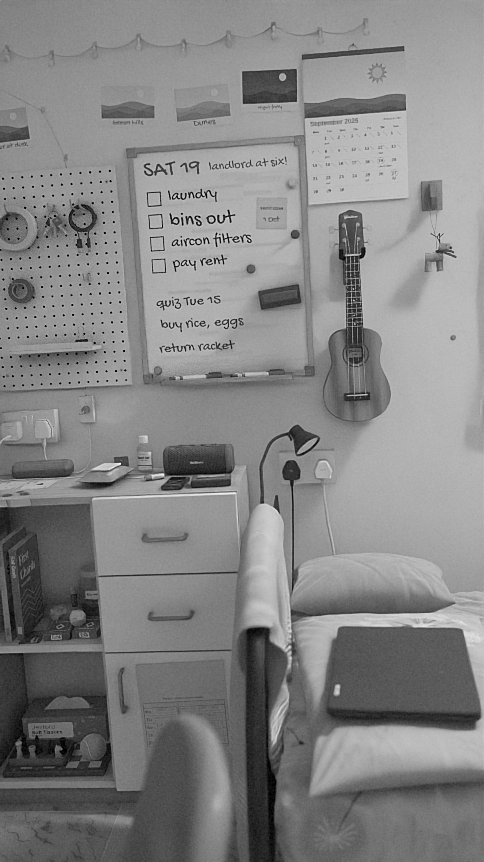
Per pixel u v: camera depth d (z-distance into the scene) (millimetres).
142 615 1987
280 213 2135
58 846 1964
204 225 2155
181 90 2114
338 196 2122
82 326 2208
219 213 2147
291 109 2101
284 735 1512
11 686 2277
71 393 2262
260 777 1267
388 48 2058
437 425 2198
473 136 2079
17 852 1950
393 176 2104
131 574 1973
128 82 2123
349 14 2057
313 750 1312
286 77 2090
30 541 2167
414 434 2206
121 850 1936
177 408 2245
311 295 2171
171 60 2106
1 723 2195
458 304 2145
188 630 1984
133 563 1968
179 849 660
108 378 2225
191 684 2003
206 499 1930
